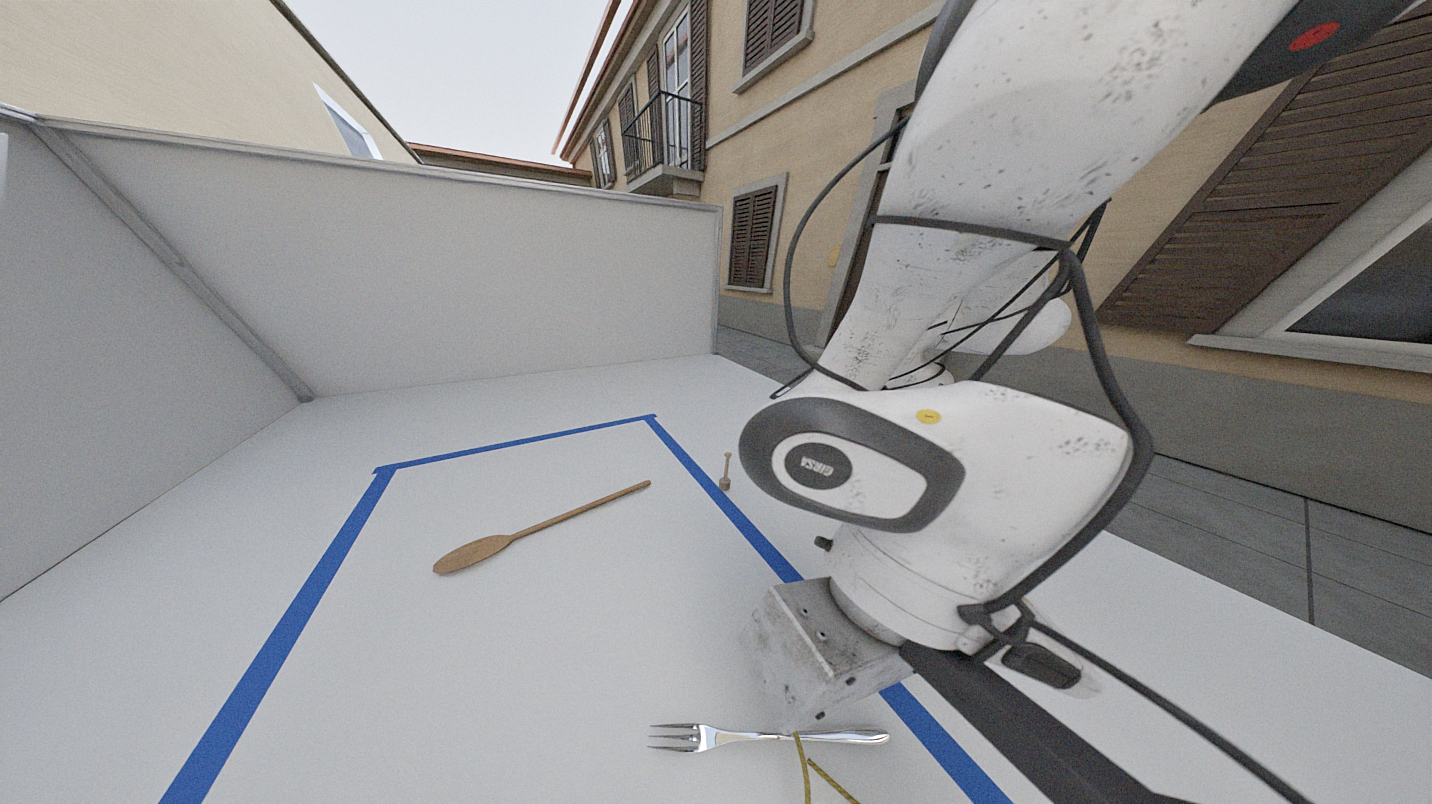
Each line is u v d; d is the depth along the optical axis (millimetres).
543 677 284
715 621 333
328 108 2366
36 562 360
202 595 344
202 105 1101
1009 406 138
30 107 651
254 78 1460
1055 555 133
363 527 436
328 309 750
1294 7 139
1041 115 112
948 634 151
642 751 242
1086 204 134
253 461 569
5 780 221
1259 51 152
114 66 849
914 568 154
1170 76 101
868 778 232
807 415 155
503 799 219
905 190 154
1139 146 114
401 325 831
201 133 1055
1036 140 117
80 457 418
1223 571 1173
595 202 872
